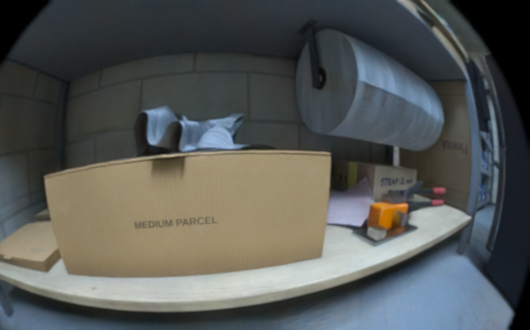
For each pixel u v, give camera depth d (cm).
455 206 61.6
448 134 57.0
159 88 68.5
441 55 26.4
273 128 83.6
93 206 21.1
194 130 30.6
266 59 74.1
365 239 35.2
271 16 38.7
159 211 23.6
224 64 71.4
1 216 24.5
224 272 27.8
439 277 40.4
